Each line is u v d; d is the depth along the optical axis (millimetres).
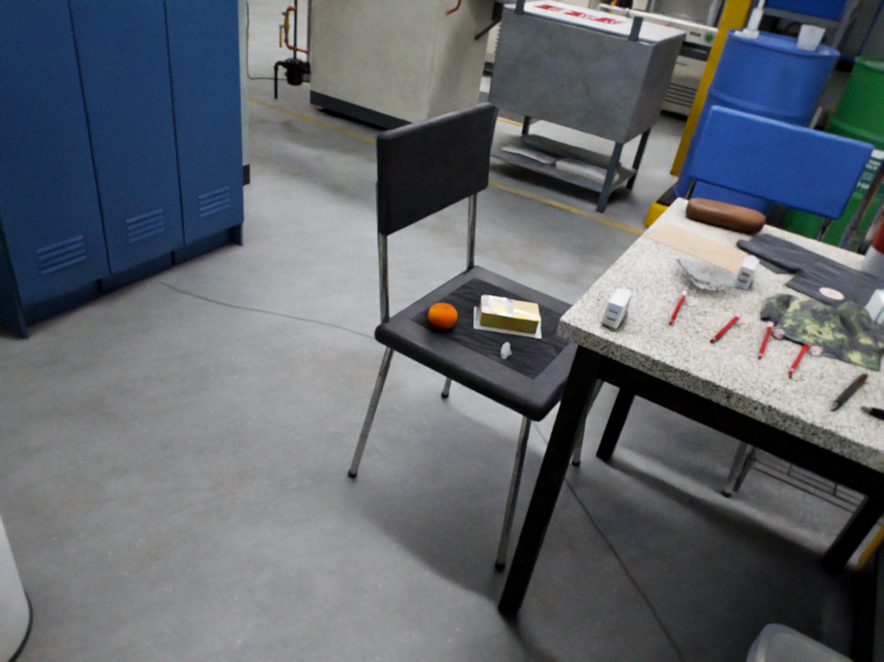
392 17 3626
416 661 1323
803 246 1394
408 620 1394
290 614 1370
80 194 1927
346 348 2154
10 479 1553
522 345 1458
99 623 1301
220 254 2543
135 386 1872
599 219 3337
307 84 4647
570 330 1017
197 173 2264
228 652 1288
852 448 872
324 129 3906
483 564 1535
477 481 1748
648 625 1462
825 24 3447
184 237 2326
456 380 1379
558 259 2901
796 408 907
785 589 1593
